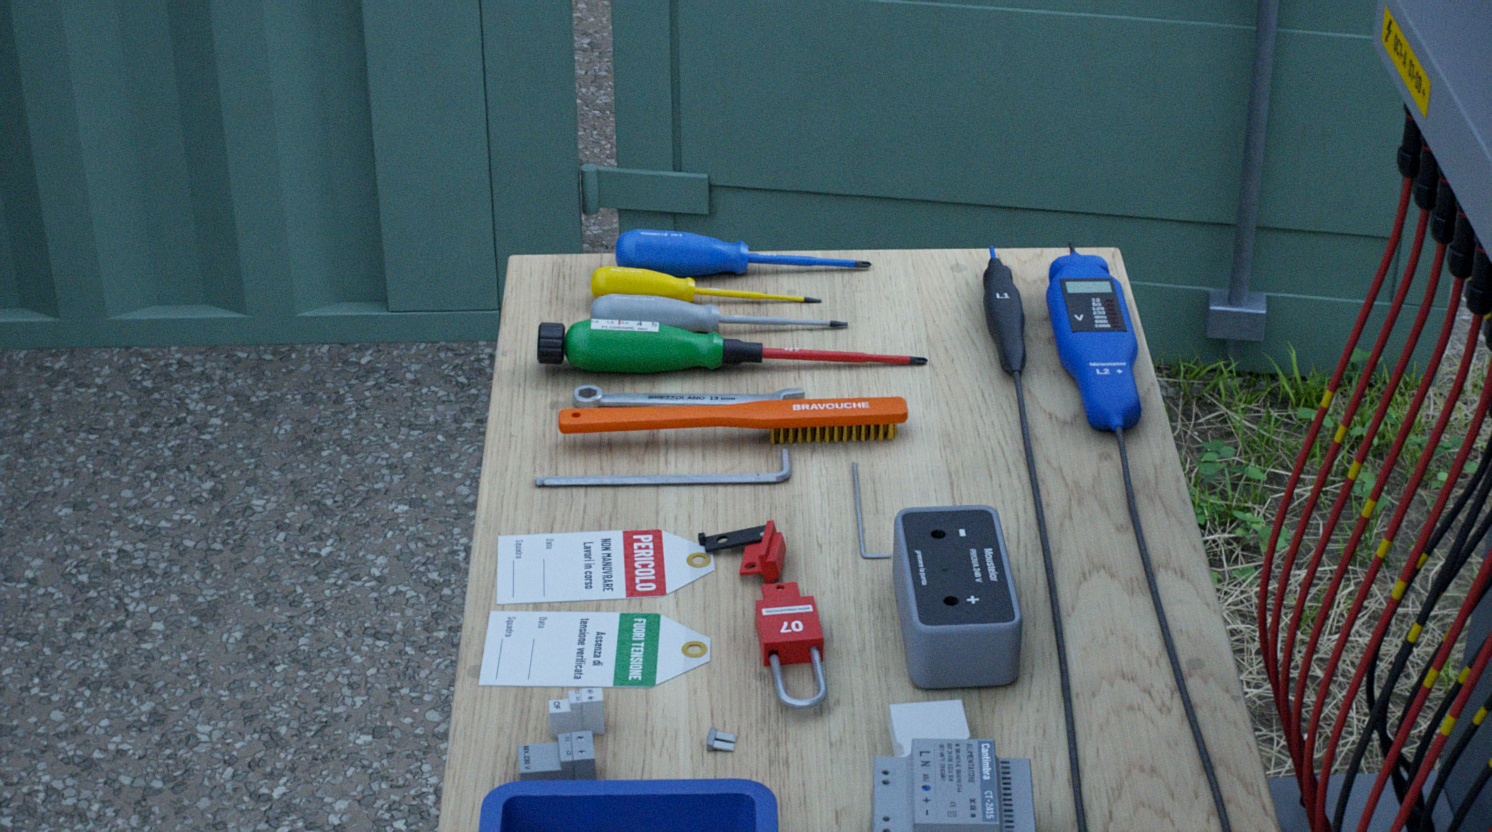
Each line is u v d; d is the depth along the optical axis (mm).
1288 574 1502
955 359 1856
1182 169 3253
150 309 3491
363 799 2700
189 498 3183
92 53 3266
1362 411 3293
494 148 3339
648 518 1688
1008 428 1777
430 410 3355
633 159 3379
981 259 1982
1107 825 1427
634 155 3375
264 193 3369
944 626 1507
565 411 1756
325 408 3361
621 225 3438
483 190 3374
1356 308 3321
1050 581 1618
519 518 1689
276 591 3017
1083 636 1576
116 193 3385
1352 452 3213
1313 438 1493
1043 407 1800
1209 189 3262
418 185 3368
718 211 3409
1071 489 1713
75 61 3258
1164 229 3312
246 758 2756
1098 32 3168
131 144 3361
